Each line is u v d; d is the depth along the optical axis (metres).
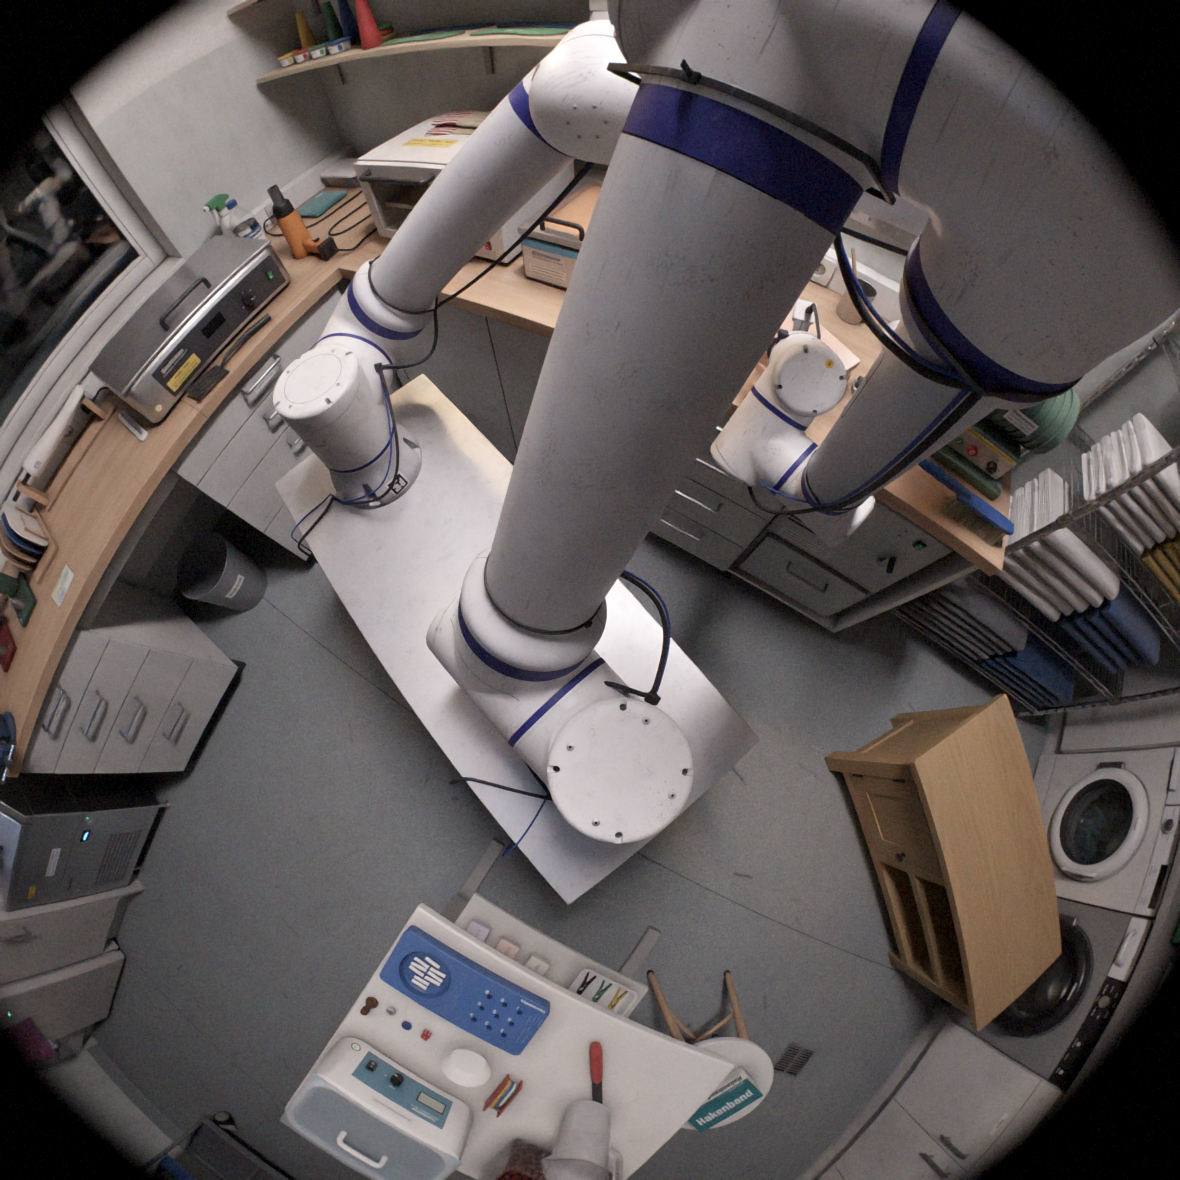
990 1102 0.550
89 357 0.886
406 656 0.785
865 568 1.133
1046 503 0.831
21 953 0.685
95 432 0.928
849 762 1.306
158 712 1.212
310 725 1.578
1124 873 0.687
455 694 0.764
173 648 1.237
